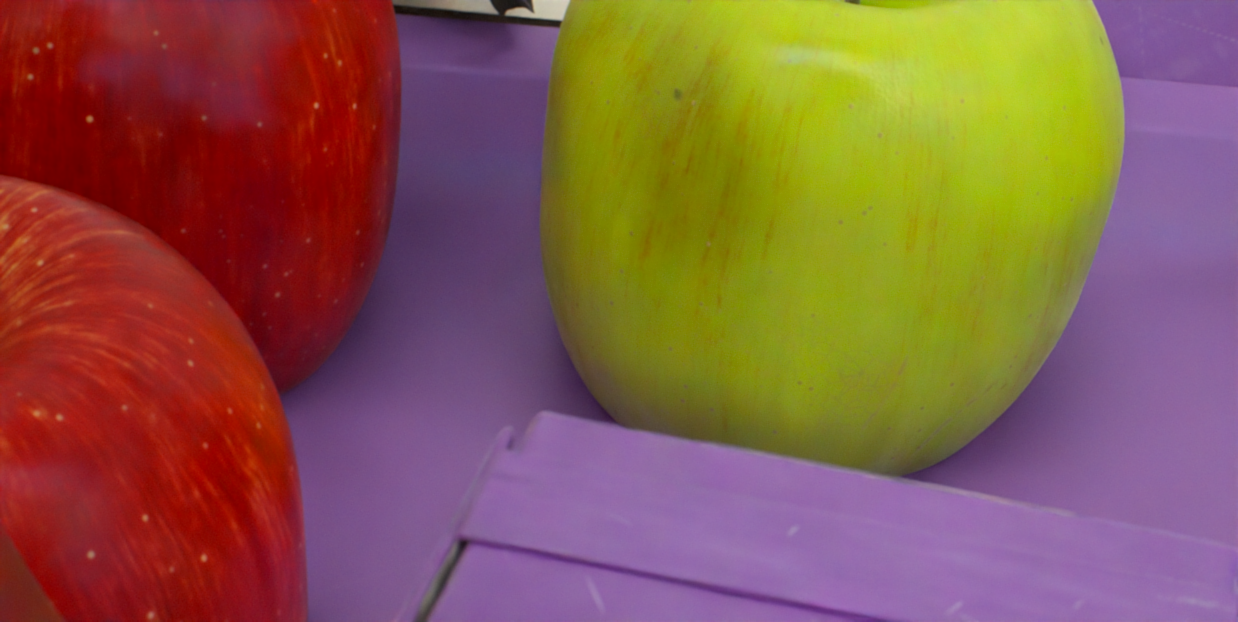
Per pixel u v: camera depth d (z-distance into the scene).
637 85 0.353
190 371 0.282
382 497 0.368
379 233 0.378
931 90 0.347
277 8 0.350
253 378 0.293
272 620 0.291
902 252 0.352
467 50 0.429
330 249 0.366
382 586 0.354
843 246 0.350
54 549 0.266
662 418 0.369
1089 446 0.393
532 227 0.423
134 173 0.344
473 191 0.425
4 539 0.192
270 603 0.290
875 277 0.353
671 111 0.349
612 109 0.356
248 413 0.289
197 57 0.344
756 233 0.349
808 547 0.186
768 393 0.360
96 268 0.286
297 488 0.299
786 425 0.363
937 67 0.348
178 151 0.345
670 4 0.352
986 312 0.363
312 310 0.369
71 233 0.290
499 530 0.185
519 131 0.427
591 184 0.360
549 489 0.188
